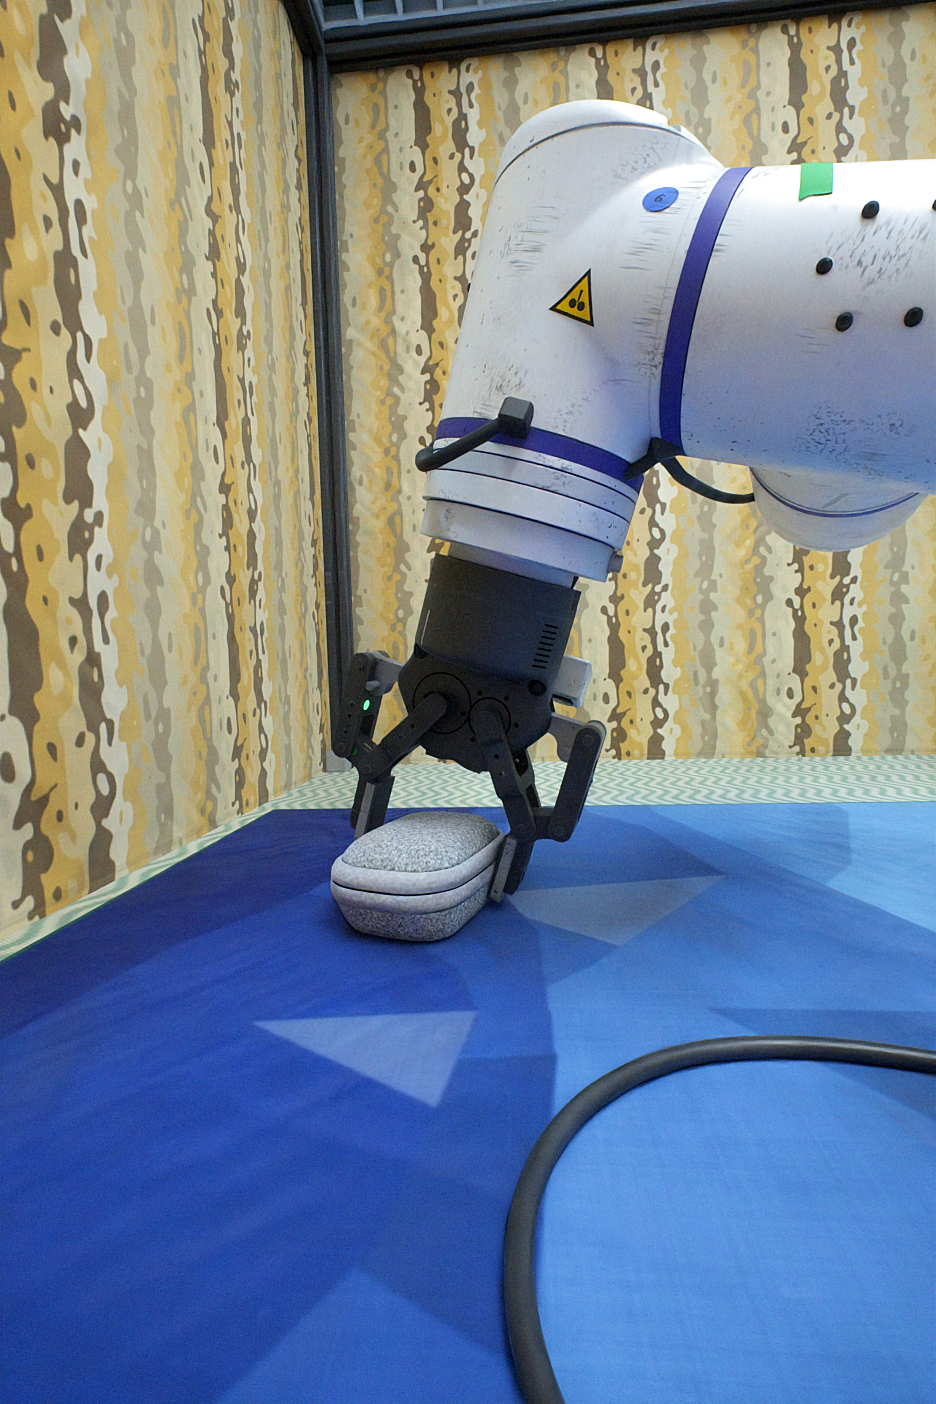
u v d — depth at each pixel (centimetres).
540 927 30.2
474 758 31.2
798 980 24.4
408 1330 11.9
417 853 28.8
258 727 61.7
